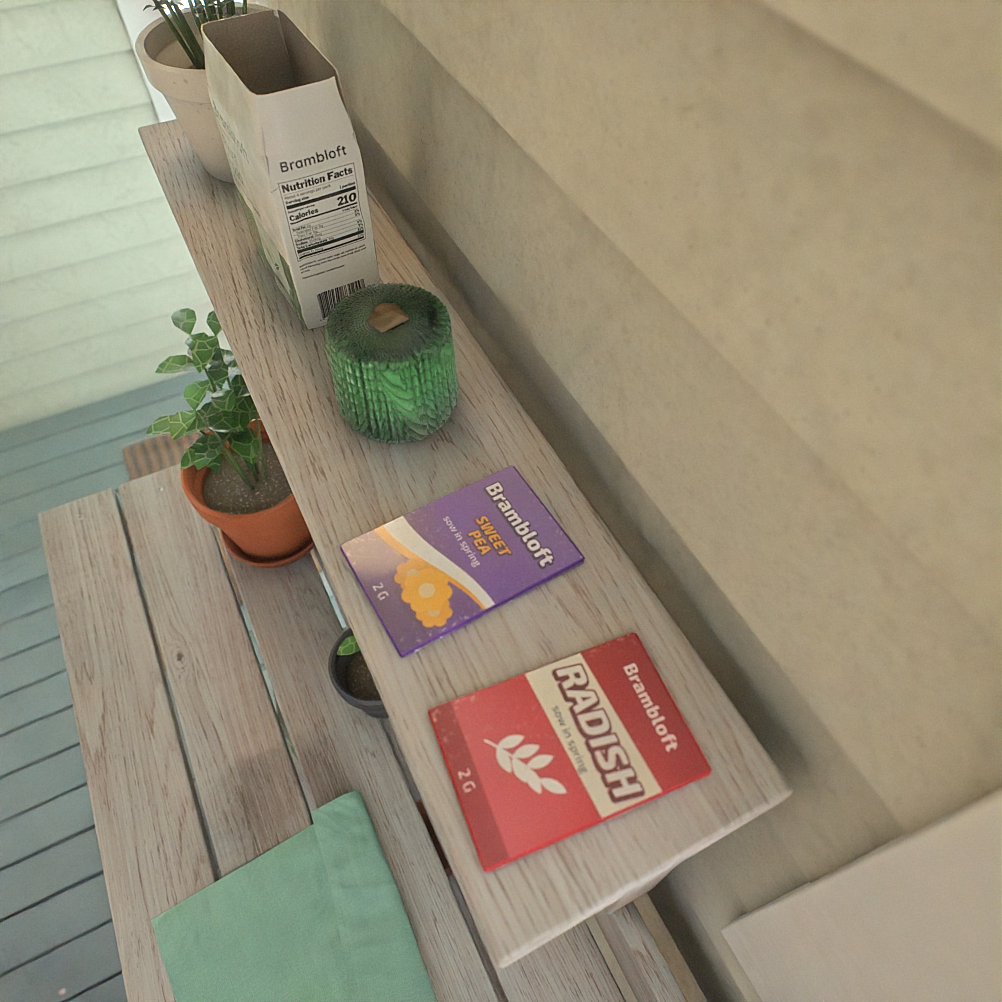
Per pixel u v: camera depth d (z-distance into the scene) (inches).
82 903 56.77
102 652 32.34
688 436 13.38
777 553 12.19
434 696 14.22
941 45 6.74
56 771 62.39
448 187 19.19
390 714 14.08
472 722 13.76
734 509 12.83
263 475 32.54
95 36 61.32
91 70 63.11
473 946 26.14
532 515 16.45
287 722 30.65
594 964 25.86
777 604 12.55
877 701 11.19
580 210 14.32
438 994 25.31
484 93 15.17
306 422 18.18
